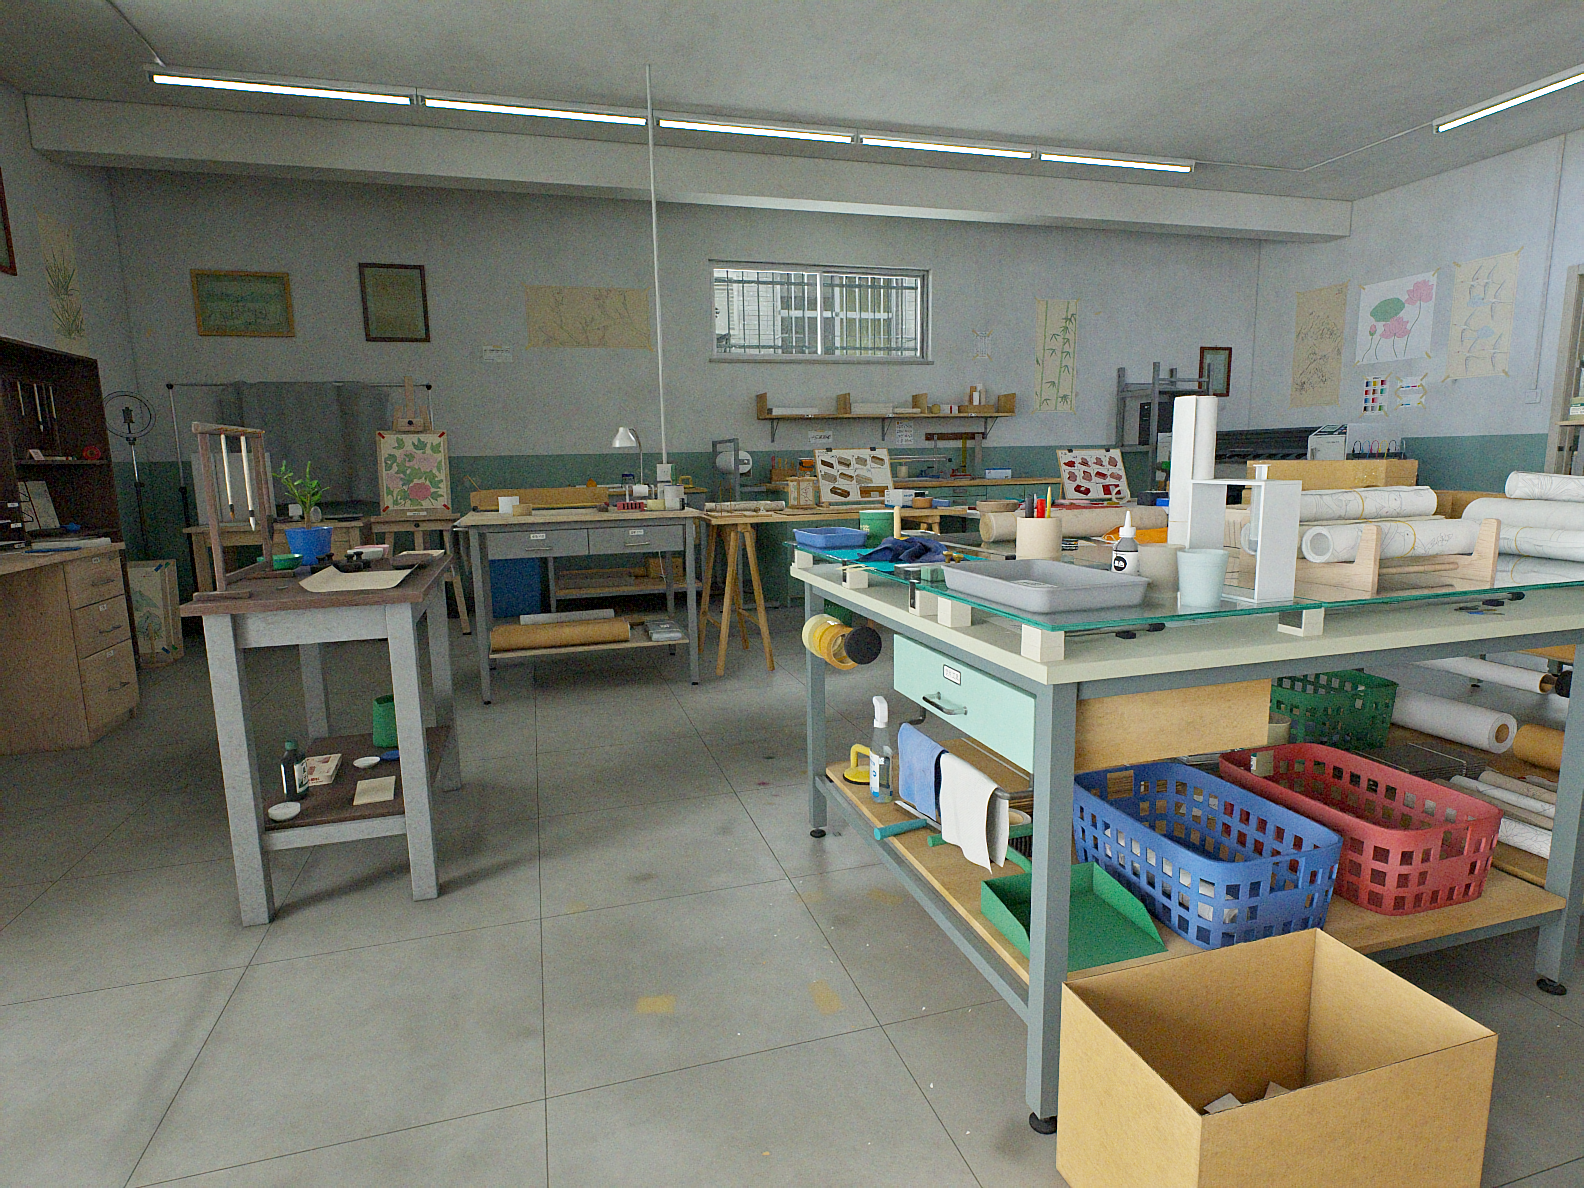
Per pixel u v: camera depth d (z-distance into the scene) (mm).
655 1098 1433
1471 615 1473
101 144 4518
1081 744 1299
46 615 3212
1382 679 2422
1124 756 1325
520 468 6194
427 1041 1586
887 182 5735
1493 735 2361
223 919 2030
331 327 5728
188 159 4646
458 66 4197
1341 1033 1323
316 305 5685
